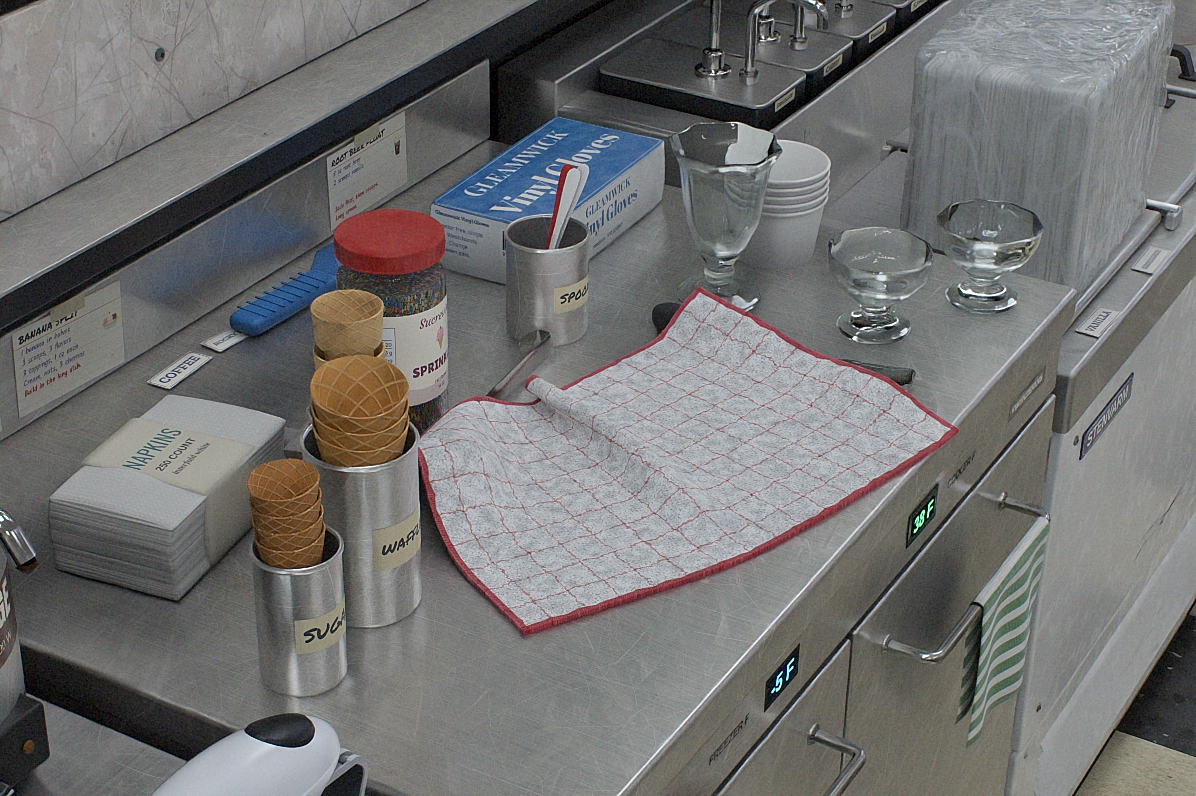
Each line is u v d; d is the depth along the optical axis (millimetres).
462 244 2069
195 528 1630
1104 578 2508
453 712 1520
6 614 1401
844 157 2503
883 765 1962
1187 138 2592
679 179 2321
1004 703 2277
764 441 1825
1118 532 2508
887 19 2553
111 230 1779
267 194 2040
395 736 1497
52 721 1506
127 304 1907
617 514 1727
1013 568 1967
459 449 1723
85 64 1825
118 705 1558
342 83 2050
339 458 1533
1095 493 2364
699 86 2358
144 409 1864
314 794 1347
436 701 1530
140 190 1844
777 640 1620
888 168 2508
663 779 1499
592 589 1639
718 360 1937
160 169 1881
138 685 1542
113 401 1875
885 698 1914
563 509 1732
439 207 2065
